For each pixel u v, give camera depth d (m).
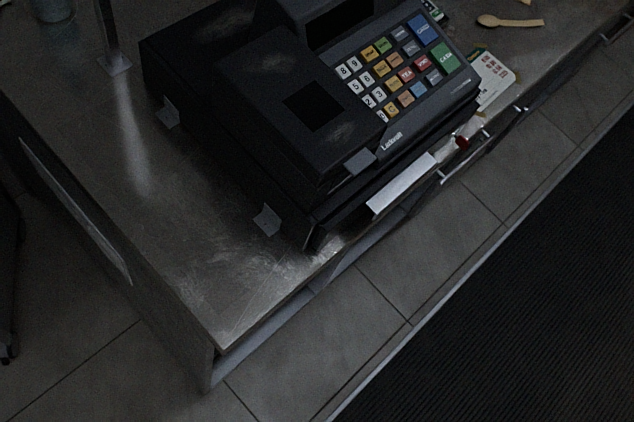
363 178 0.824
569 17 1.245
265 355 1.668
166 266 0.813
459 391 1.742
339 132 0.710
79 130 0.878
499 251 1.997
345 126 0.716
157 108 0.925
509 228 2.053
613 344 1.927
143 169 0.872
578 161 2.259
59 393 1.511
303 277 0.849
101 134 0.883
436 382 1.740
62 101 0.894
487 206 2.070
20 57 0.914
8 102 0.893
